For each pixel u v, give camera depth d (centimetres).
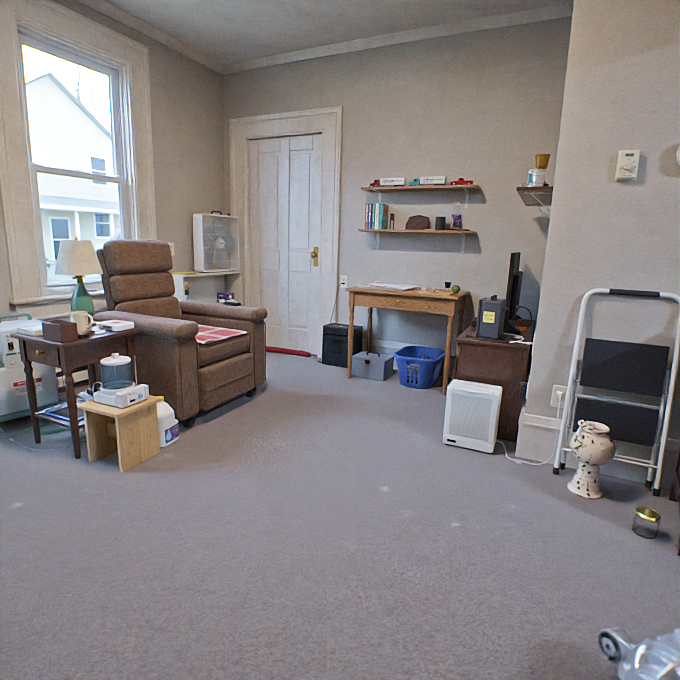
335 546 159.3
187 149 387.6
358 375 363.4
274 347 435.0
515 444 246.5
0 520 166.2
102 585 137.1
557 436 221.3
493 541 164.0
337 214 386.2
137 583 138.6
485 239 338.5
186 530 165.4
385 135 357.5
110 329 228.2
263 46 365.3
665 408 199.7
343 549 157.9
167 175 371.5
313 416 278.9
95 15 296.5
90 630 120.7
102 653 113.9
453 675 111.2
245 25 329.2
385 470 214.6
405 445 242.0
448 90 330.2
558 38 293.2
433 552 157.4
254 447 234.6
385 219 363.8
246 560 150.8
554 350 216.4
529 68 304.1
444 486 201.5
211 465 214.3
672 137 180.5
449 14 304.3
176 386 240.5
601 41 184.9
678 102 177.3
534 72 303.3
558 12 288.6
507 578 145.4
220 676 109.2
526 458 230.2
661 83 178.6
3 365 236.7
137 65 329.7
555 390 219.1
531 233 323.5
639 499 193.5
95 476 200.5
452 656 116.6
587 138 194.0
